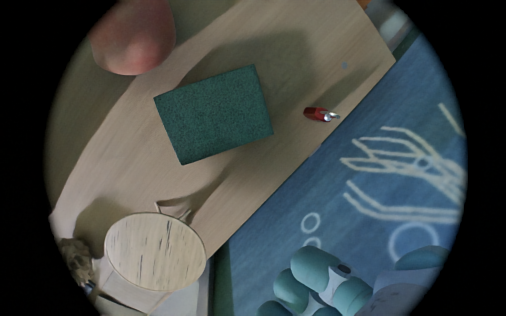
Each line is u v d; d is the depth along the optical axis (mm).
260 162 230
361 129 250
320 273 89
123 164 203
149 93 187
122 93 182
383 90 266
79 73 166
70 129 180
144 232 163
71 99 172
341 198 200
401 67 265
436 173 134
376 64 218
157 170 212
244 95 174
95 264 233
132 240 163
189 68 187
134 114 190
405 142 179
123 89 181
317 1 186
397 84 248
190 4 168
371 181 184
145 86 184
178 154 178
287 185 302
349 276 83
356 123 268
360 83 222
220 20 178
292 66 203
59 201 199
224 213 242
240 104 176
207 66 189
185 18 172
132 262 170
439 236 106
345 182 211
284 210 264
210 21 177
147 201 220
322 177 249
